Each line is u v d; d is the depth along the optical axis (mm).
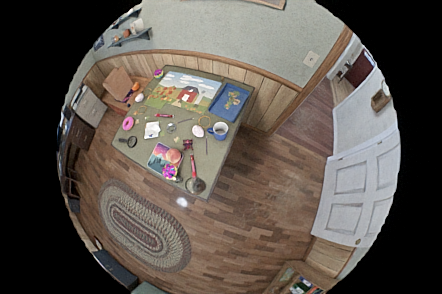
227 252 1192
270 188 1437
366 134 946
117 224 1106
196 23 526
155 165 701
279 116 1172
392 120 328
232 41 626
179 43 721
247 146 1555
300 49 495
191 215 1291
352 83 2346
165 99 831
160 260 1057
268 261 1168
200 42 689
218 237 1242
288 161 1543
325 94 2004
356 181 869
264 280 1061
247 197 1393
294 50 522
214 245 1209
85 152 1302
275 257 1187
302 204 1403
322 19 206
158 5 297
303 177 1500
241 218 1323
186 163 725
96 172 1260
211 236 1240
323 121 1787
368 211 519
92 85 1180
